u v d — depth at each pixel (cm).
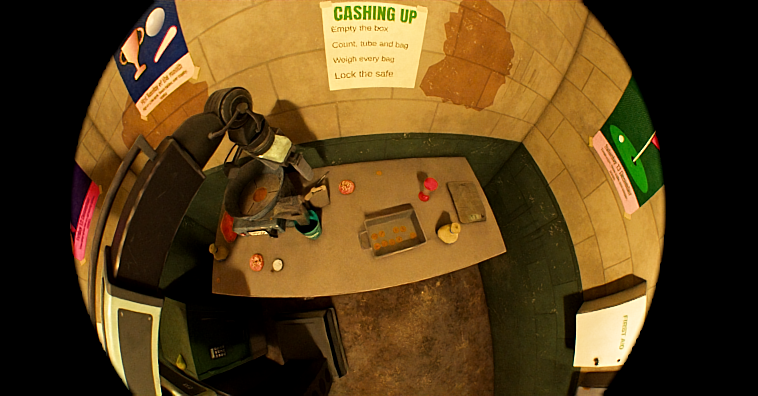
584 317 21.6
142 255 6.5
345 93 50.0
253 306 109.7
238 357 65.3
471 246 64.7
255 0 13.2
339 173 80.0
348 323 122.3
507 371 71.9
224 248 56.4
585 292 30.3
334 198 73.8
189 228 89.8
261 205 48.5
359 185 77.1
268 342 107.4
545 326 53.6
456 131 71.3
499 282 112.0
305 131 61.3
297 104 49.8
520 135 72.6
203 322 51.7
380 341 115.5
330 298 131.6
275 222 47.4
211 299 96.7
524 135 72.3
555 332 43.0
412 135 72.1
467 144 80.0
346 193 74.1
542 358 43.5
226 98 14.2
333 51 35.5
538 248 73.7
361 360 106.9
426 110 60.0
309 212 60.7
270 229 49.3
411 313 126.7
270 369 85.9
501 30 23.3
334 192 75.1
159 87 16.1
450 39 32.2
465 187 76.4
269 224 47.1
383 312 127.3
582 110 25.4
